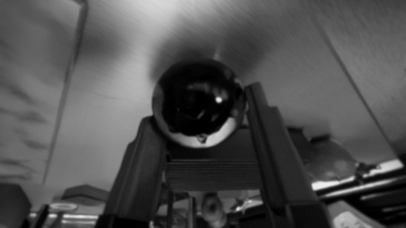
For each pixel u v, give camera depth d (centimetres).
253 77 14.8
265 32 11.8
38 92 13.6
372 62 15.9
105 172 29.0
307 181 5.5
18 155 21.1
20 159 21.9
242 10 10.6
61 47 10.9
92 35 11.3
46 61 11.5
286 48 12.9
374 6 12.1
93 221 59.3
